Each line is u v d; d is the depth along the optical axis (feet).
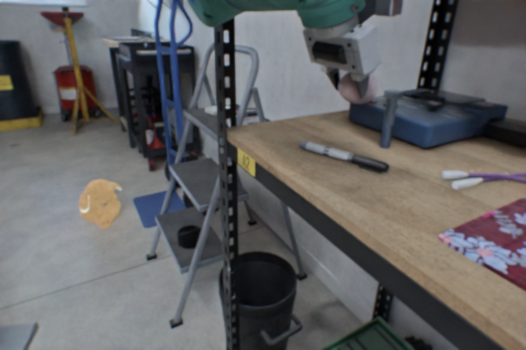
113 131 11.124
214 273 5.029
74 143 10.028
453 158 1.619
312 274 5.042
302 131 1.970
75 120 10.738
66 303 4.462
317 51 1.721
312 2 0.867
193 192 4.100
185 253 4.242
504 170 1.497
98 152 9.398
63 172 8.171
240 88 6.200
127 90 8.886
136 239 5.764
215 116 4.382
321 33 1.595
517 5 2.236
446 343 3.212
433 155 1.651
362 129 2.024
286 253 5.483
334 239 1.200
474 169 1.502
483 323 0.762
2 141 10.092
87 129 11.277
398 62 3.123
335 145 1.760
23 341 1.221
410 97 2.207
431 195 1.272
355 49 1.533
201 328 4.137
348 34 1.549
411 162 1.565
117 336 4.015
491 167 1.526
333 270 4.633
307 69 4.343
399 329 3.726
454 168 1.509
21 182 7.651
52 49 12.334
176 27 9.008
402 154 1.657
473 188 1.331
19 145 9.806
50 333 4.039
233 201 2.248
